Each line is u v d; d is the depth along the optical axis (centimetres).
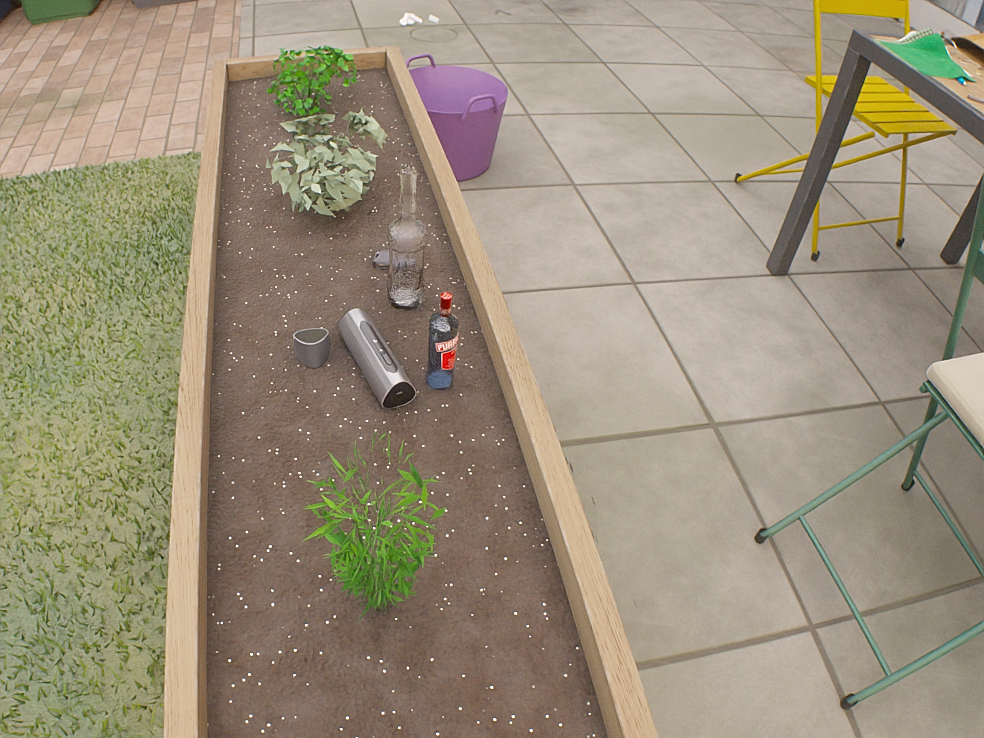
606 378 164.7
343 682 74.3
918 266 195.1
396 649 76.5
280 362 106.6
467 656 75.6
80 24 350.9
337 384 103.3
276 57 174.5
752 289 186.4
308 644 77.2
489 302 107.2
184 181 227.0
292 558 84.4
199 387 96.8
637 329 175.8
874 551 130.0
